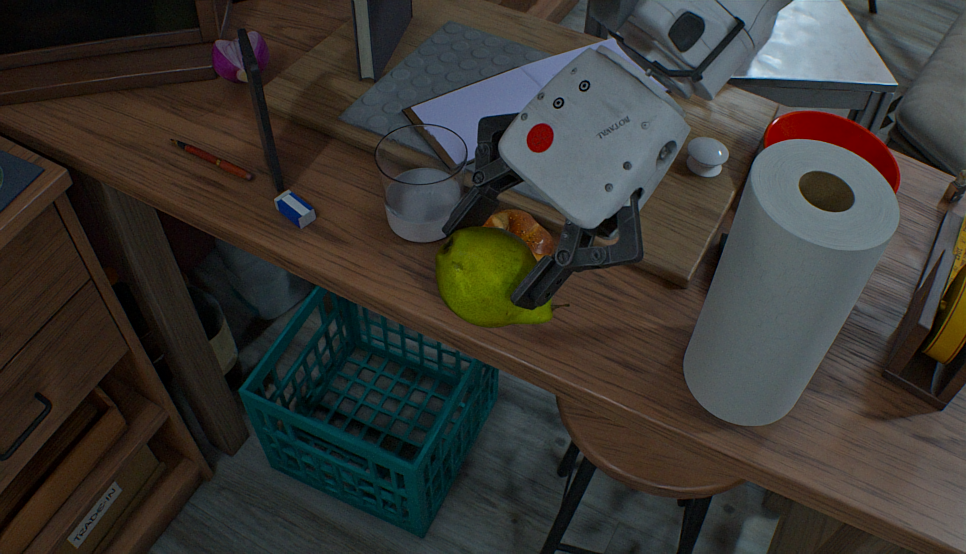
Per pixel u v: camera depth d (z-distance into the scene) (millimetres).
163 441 1436
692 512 1038
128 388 1290
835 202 550
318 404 1590
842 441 658
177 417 1304
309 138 901
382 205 833
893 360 678
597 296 759
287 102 919
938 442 654
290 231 808
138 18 959
